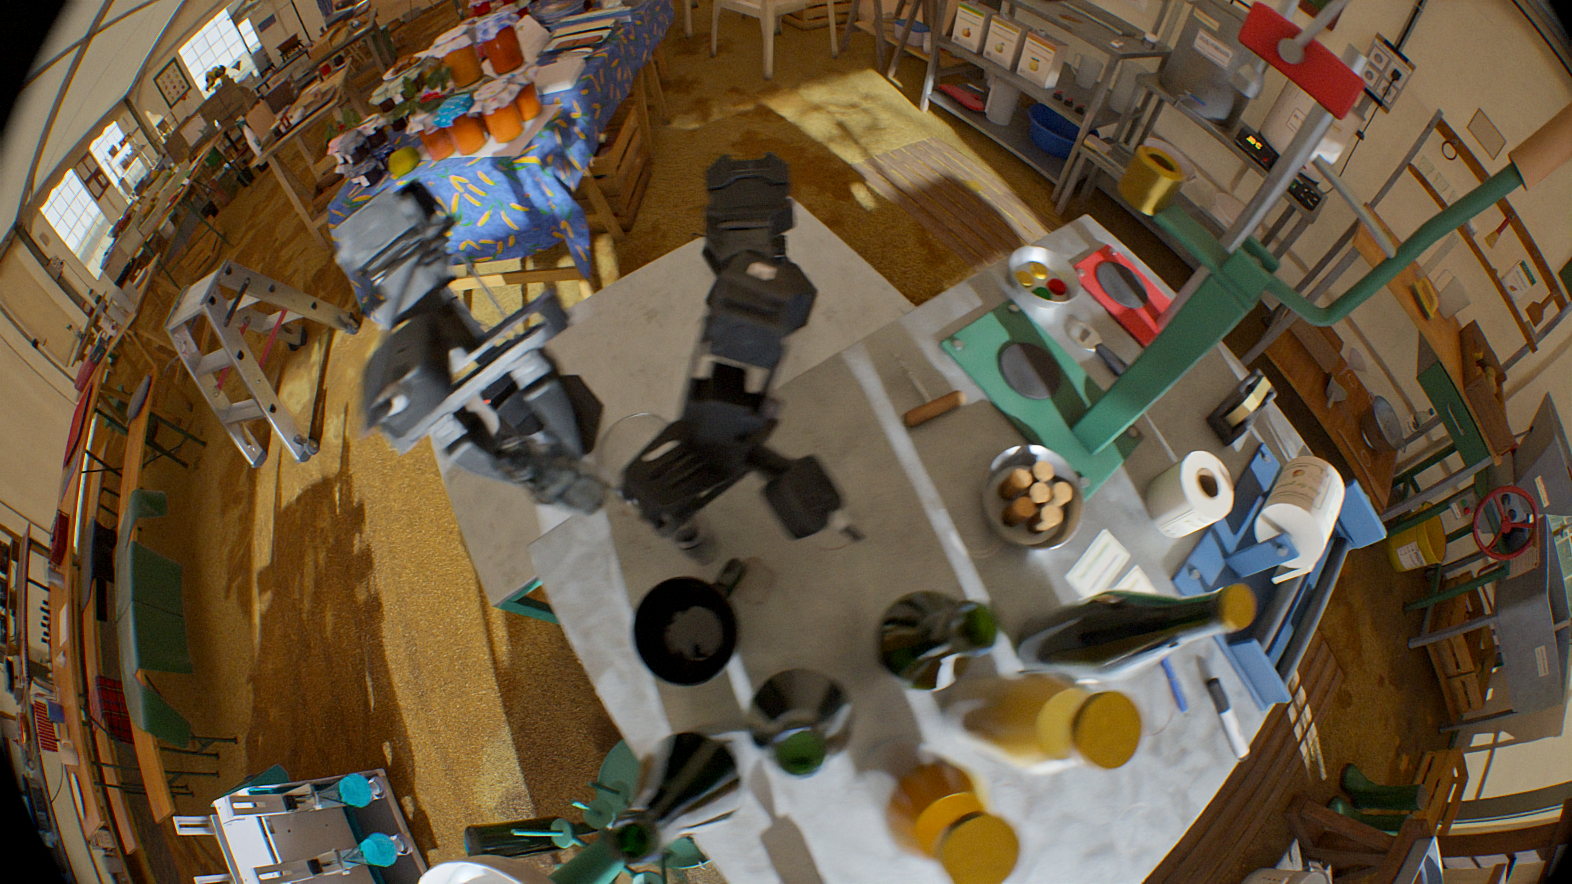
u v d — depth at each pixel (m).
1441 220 0.138
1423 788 0.582
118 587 0.667
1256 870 0.860
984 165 2.178
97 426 1.475
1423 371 0.868
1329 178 0.212
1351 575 1.302
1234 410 0.602
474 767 1.073
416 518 1.383
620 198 1.761
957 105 2.233
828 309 0.955
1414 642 1.089
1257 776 1.028
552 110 1.096
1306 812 0.856
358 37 2.295
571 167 1.199
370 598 1.255
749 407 0.340
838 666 0.510
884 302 0.965
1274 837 0.910
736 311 0.306
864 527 0.577
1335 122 0.896
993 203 2.046
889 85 2.517
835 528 0.354
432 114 0.901
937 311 0.715
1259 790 1.004
